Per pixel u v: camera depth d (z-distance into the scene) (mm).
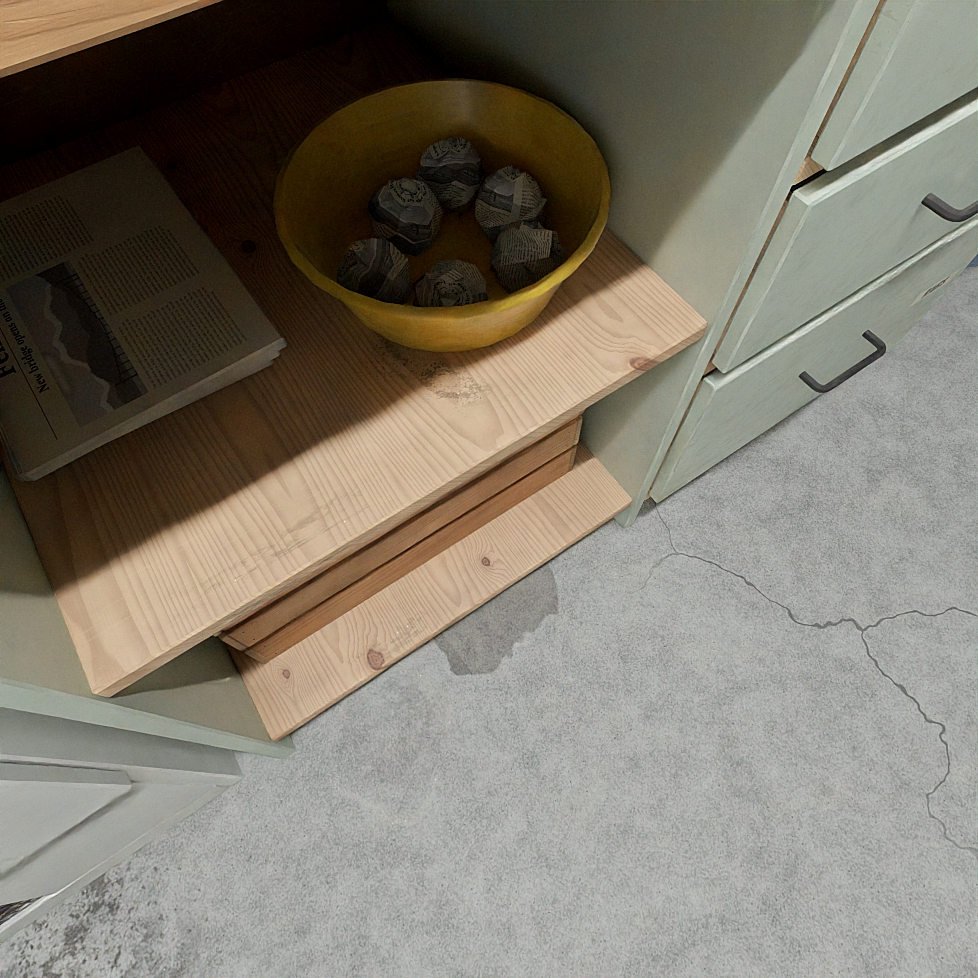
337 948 760
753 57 403
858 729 855
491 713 870
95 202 595
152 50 665
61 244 572
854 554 960
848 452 1036
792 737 851
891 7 347
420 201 554
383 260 522
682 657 898
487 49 636
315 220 560
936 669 887
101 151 675
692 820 811
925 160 503
